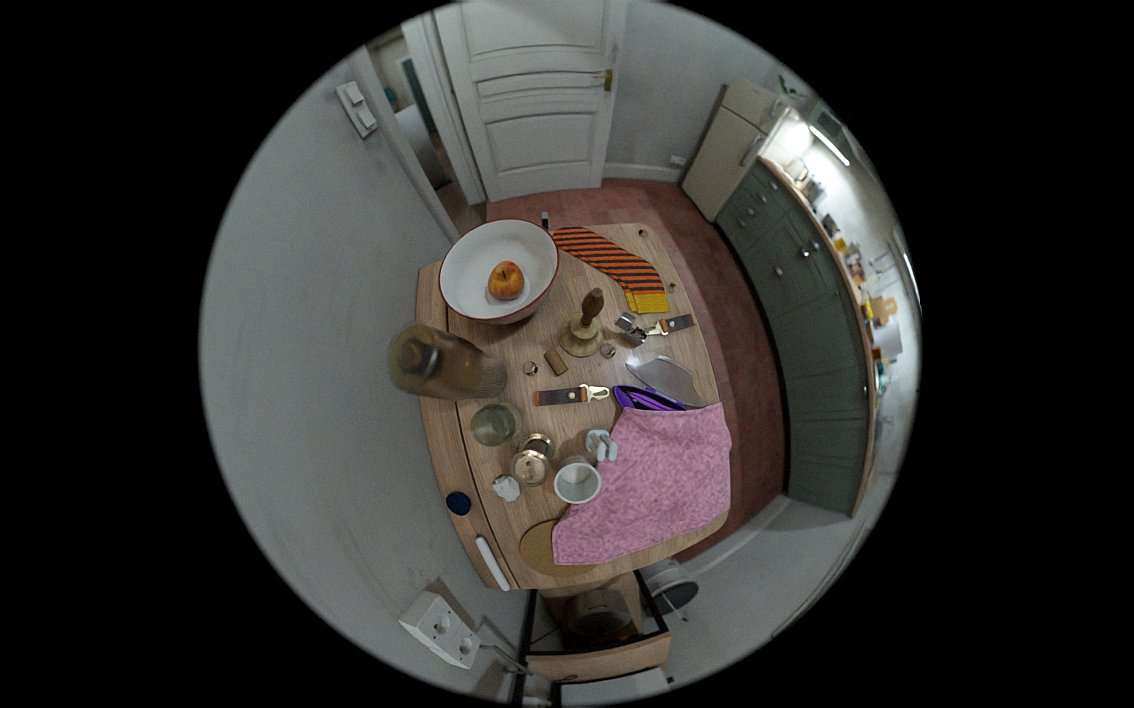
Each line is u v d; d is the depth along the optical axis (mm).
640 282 387
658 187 1502
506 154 1003
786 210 592
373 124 122
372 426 202
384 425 227
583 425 330
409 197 345
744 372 1088
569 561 251
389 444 224
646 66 376
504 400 339
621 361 355
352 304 200
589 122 831
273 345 65
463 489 298
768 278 983
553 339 364
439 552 201
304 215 81
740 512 831
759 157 538
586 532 267
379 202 238
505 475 296
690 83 414
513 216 1367
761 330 1161
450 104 519
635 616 339
